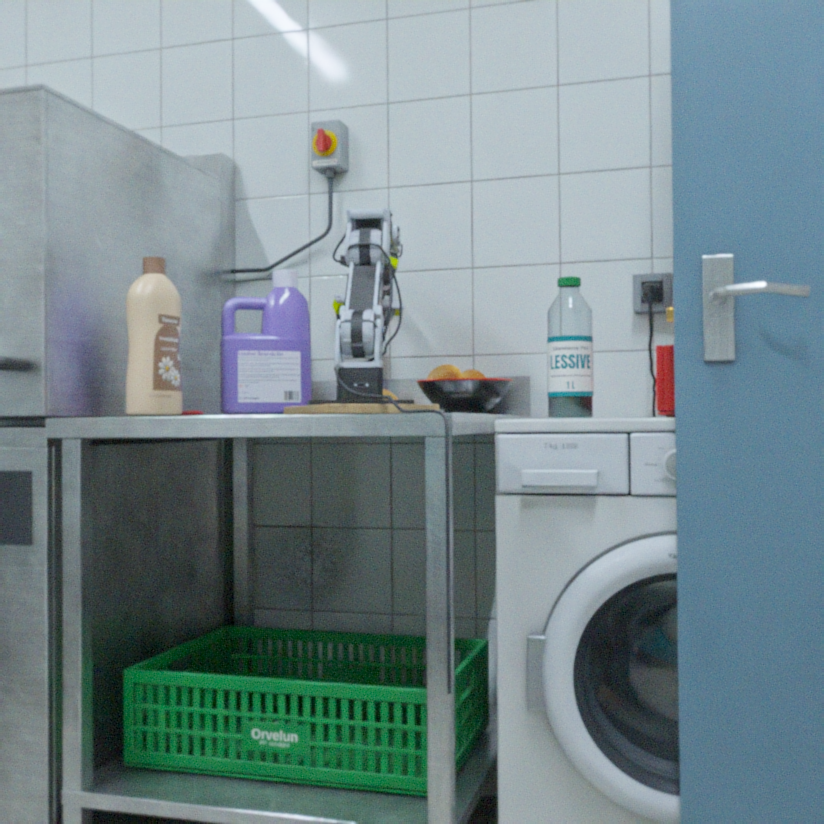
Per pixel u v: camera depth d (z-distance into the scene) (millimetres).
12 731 1663
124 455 1882
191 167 2153
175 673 1724
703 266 1371
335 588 2277
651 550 1477
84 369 1760
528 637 1541
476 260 2194
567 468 1553
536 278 2156
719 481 1364
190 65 2402
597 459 1540
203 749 1814
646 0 2098
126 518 1885
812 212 1331
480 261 2192
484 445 2183
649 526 1520
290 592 2309
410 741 1604
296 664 2081
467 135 2204
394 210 2250
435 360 2218
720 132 1370
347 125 2285
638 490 1522
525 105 2168
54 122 1685
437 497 1473
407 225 2241
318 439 2294
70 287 1723
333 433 1498
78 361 1743
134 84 2445
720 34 1372
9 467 1672
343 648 2052
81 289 1754
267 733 1673
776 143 1347
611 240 2112
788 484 1336
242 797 1608
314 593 2292
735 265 1362
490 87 2191
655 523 1518
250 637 2107
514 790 1573
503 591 1583
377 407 1599
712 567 1366
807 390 1330
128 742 1747
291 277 1984
